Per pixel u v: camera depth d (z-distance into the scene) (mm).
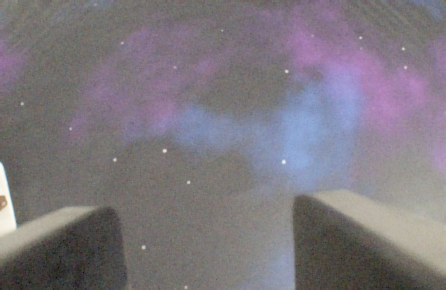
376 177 337
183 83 386
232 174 341
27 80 395
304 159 347
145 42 413
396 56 403
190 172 343
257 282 297
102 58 404
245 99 376
